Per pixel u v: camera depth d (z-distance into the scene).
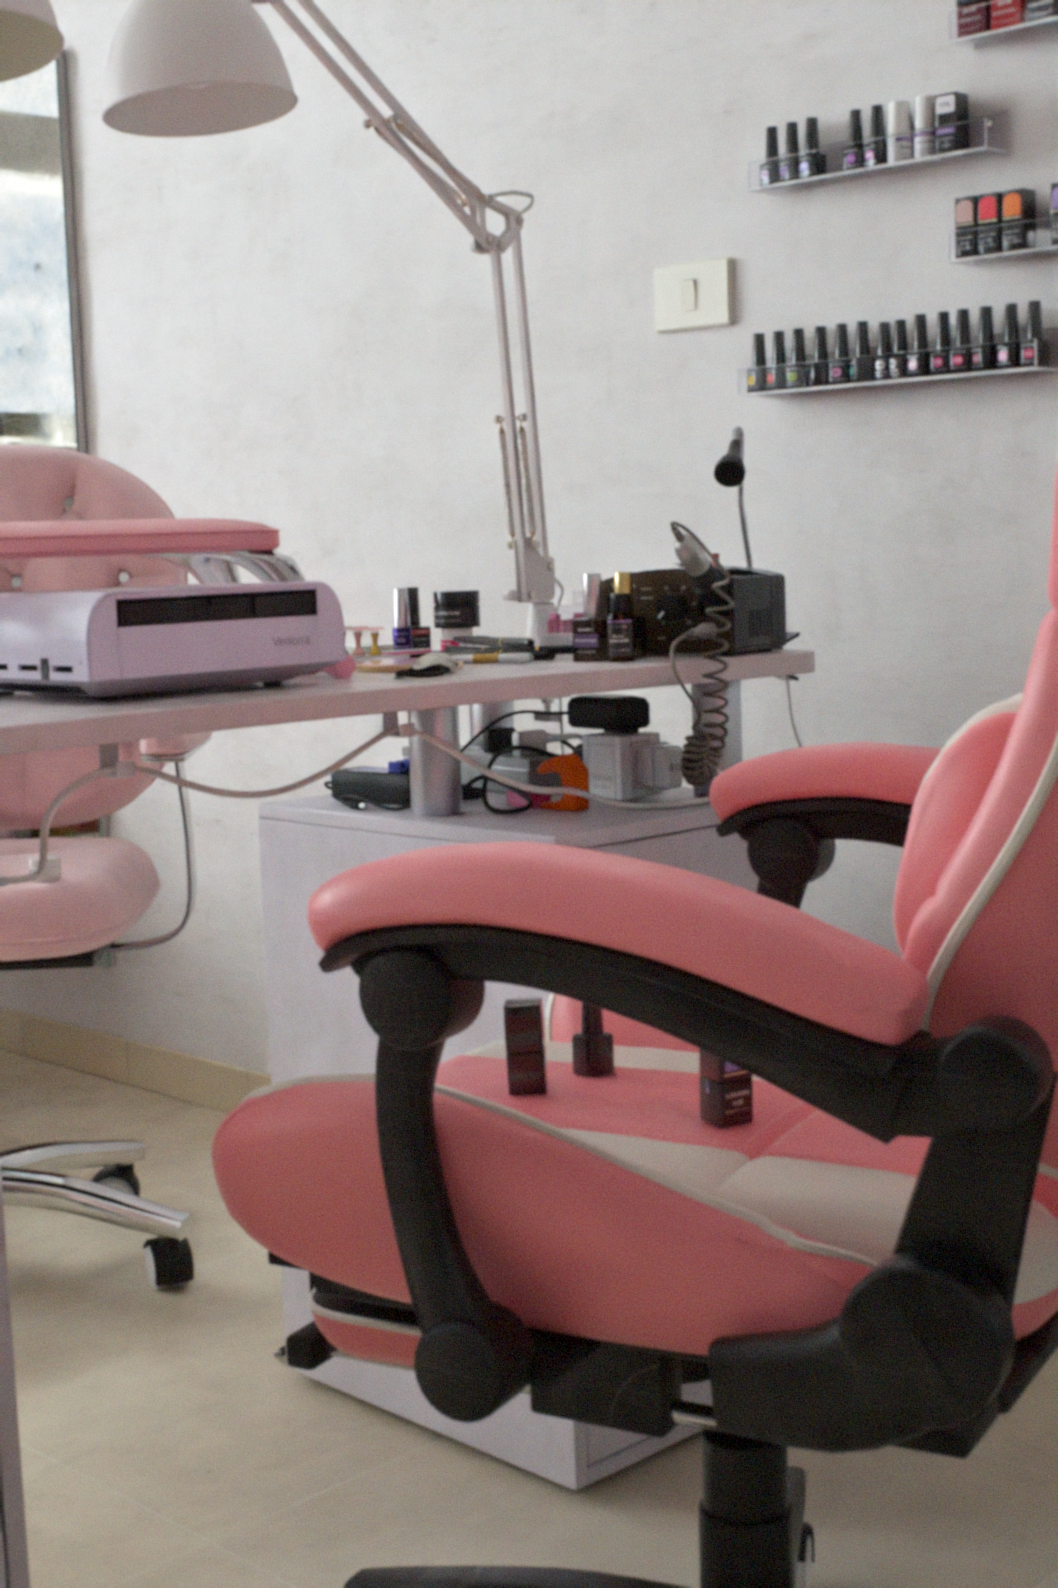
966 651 2.251
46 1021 3.642
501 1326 1.175
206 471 3.162
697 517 2.495
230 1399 2.176
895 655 2.317
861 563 2.335
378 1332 1.358
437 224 2.751
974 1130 1.052
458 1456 2.022
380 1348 1.363
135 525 1.848
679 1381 1.326
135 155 3.201
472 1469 1.993
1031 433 2.166
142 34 1.748
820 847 1.623
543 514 2.268
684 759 1.902
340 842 2.059
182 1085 3.370
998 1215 1.053
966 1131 1.055
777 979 1.027
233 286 3.067
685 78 2.433
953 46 2.179
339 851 2.062
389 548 2.889
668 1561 1.800
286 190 2.959
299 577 1.954
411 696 1.724
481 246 2.174
